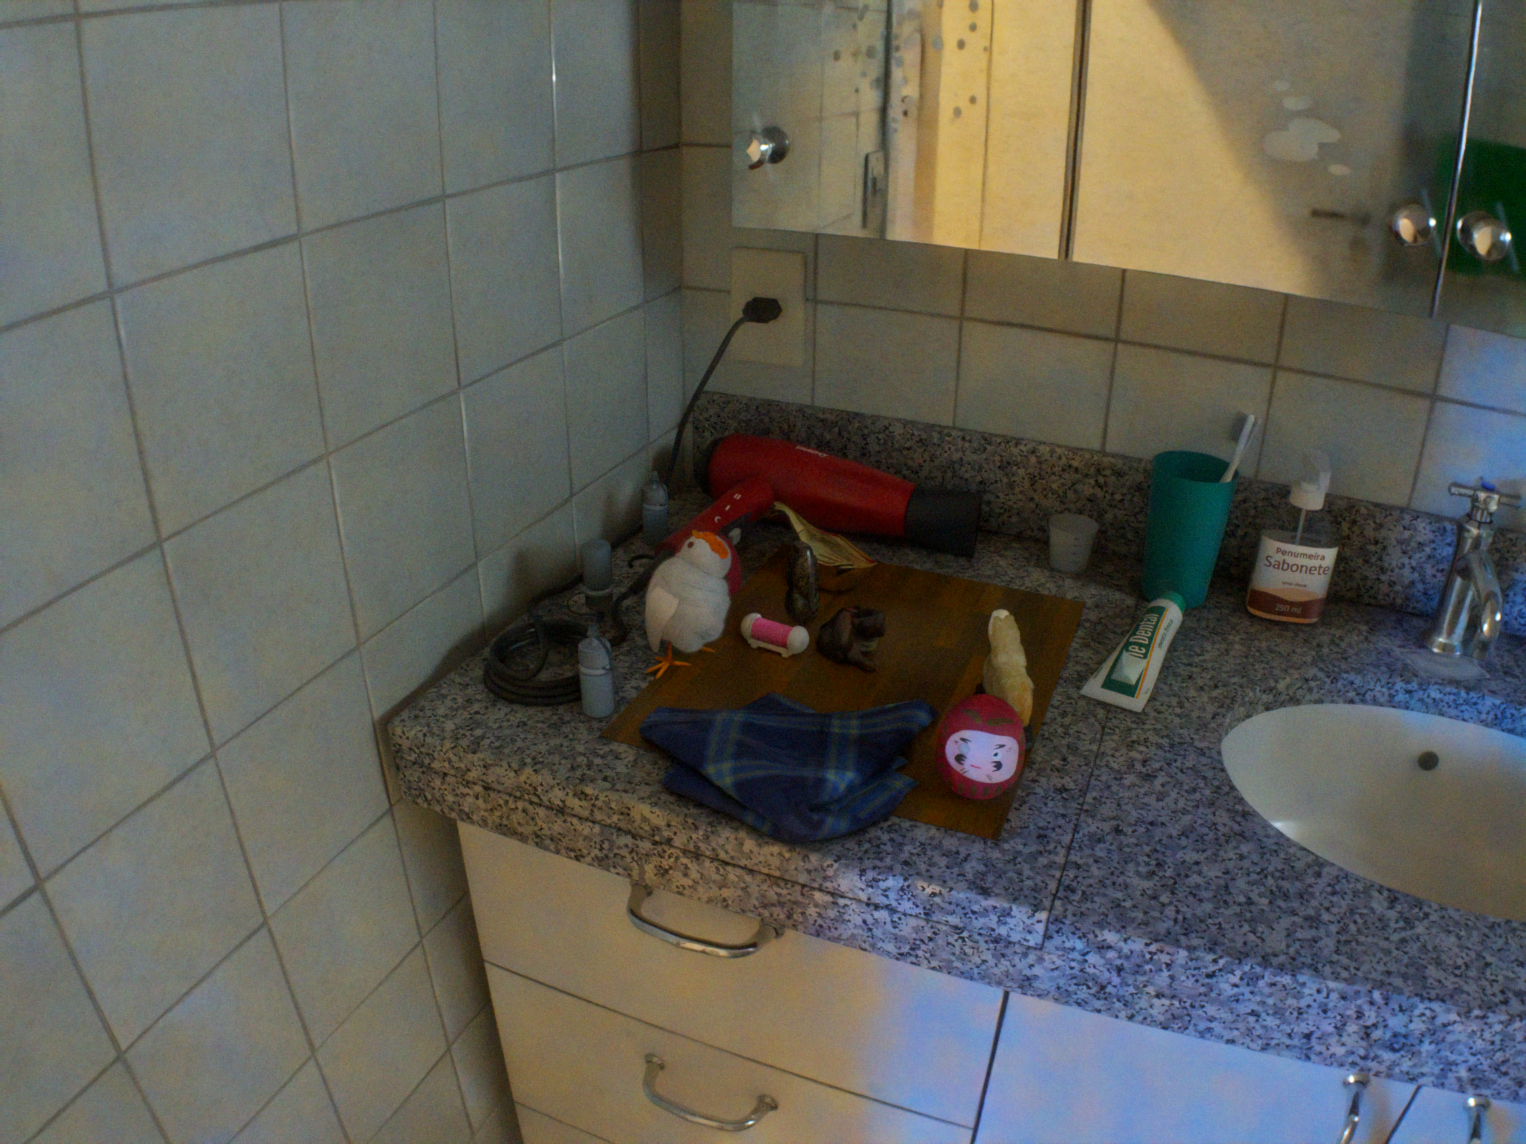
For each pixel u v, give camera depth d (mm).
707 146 1110
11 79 458
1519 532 927
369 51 689
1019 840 719
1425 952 607
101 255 540
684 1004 911
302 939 804
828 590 1025
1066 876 687
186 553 644
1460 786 901
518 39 834
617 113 995
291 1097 812
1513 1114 633
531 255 922
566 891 907
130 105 530
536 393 974
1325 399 967
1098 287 1014
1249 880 676
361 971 880
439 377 844
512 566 994
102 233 538
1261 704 894
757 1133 956
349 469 771
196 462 637
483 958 1004
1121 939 642
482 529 940
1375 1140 689
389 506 820
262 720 733
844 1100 886
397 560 841
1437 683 882
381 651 843
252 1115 769
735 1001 882
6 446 509
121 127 529
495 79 821
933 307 1089
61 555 556
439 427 858
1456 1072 583
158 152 557
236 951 737
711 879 757
